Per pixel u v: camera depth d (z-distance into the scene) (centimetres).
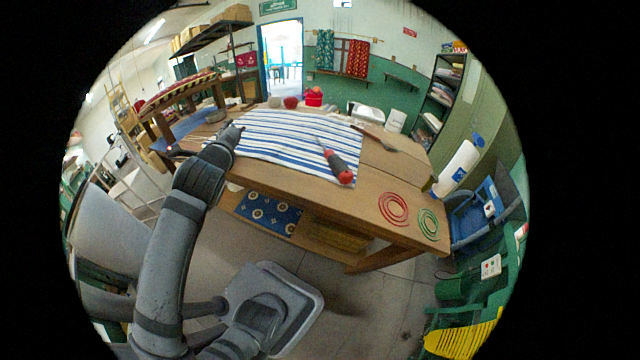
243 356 13.1
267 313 25.7
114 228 33.1
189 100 61.9
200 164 14.0
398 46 68.9
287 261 86.8
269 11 67.8
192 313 22.6
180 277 9.0
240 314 23.9
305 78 193.3
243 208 82.3
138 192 128.0
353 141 37.2
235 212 81.9
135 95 177.7
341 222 32.9
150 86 221.5
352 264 64.2
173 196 10.8
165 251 8.5
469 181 51.9
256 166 31.4
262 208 82.5
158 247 8.1
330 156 29.0
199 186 13.5
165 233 9.1
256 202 85.5
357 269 60.6
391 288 71.3
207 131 46.1
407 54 72.2
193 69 195.1
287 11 67.9
